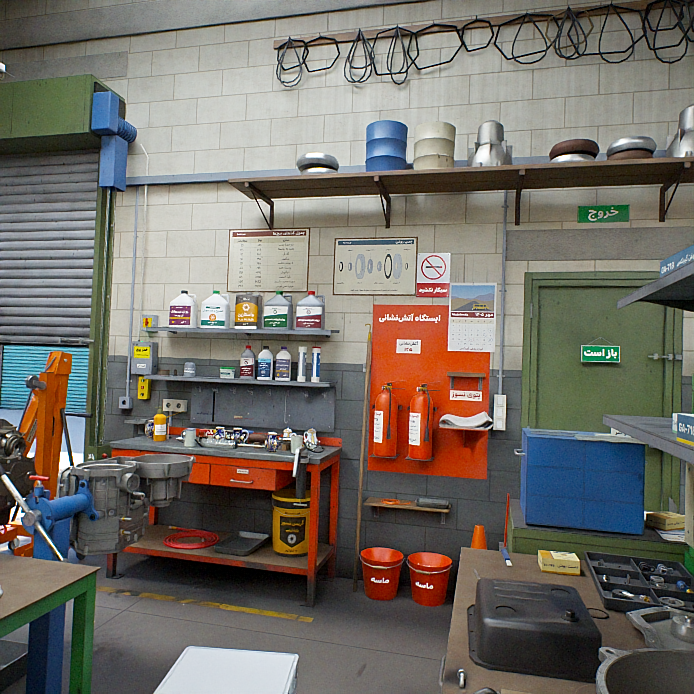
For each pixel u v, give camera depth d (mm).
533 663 1060
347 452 3884
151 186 4333
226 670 1867
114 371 4345
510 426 3636
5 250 4556
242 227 4139
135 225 4330
